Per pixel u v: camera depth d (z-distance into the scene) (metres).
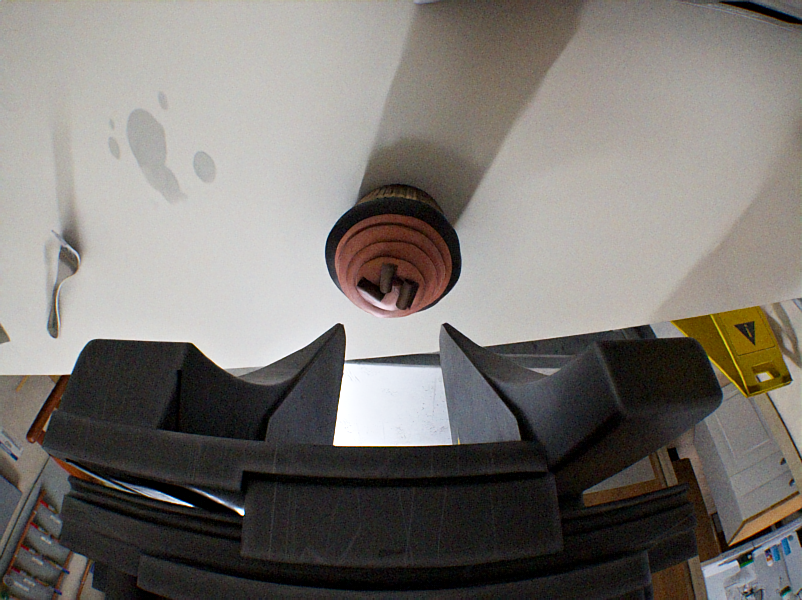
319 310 0.248
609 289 0.217
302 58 0.151
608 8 0.118
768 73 0.110
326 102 0.165
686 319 1.094
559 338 0.323
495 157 0.176
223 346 0.280
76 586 1.248
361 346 0.265
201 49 0.145
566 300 0.226
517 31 0.135
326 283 0.234
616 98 0.147
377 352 0.268
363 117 0.169
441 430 0.354
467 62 0.148
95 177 0.191
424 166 0.183
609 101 0.148
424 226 0.161
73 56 0.136
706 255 0.192
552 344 0.317
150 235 0.219
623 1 0.114
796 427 0.656
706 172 0.159
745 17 0.096
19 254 0.238
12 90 0.141
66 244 0.194
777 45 0.097
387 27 0.140
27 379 1.376
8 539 0.949
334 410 0.132
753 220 0.169
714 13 0.102
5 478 1.032
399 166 0.184
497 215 0.196
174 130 0.174
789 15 0.055
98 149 0.179
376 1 0.132
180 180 0.194
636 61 0.132
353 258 0.160
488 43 0.140
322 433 0.112
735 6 0.073
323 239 0.214
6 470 1.098
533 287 0.222
